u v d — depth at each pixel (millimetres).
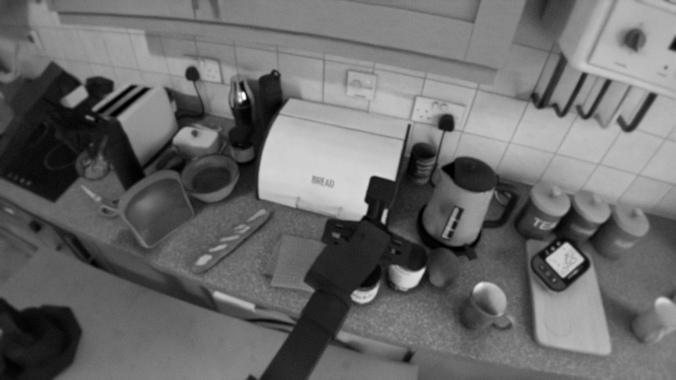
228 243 795
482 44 530
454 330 702
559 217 820
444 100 955
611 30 465
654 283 798
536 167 1020
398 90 973
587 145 919
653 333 643
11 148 455
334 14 560
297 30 597
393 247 555
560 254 781
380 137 891
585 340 667
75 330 680
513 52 812
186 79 1098
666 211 981
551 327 692
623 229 784
